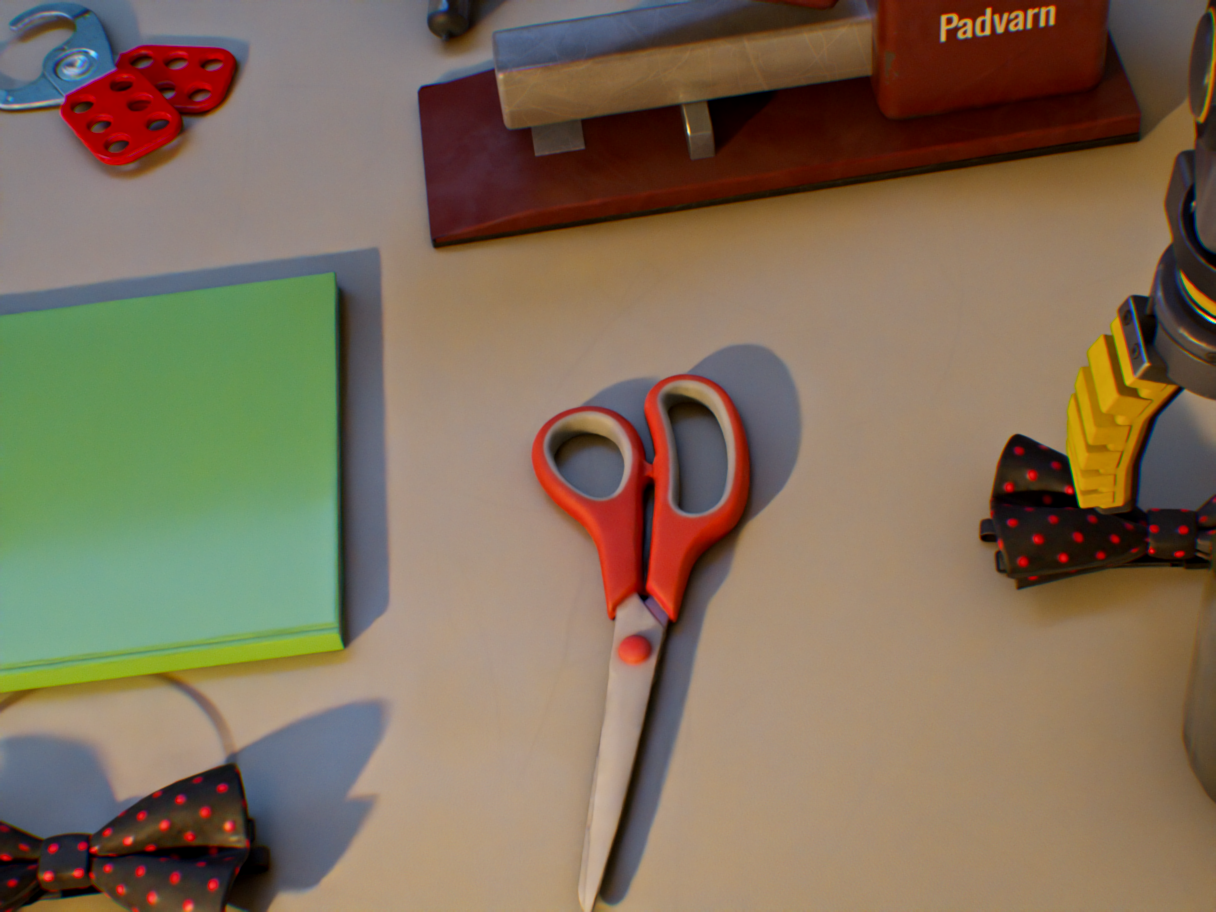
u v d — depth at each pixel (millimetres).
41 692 758
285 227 890
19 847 701
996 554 754
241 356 834
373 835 710
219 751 736
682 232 867
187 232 894
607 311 844
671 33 856
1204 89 552
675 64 857
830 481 783
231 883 677
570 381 824
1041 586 746
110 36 976
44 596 771
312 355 831
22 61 971
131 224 900
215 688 752
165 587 768
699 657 741
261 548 775
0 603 771
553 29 865
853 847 691
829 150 869
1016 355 811
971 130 868
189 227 895
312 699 746
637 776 715
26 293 880
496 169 885
